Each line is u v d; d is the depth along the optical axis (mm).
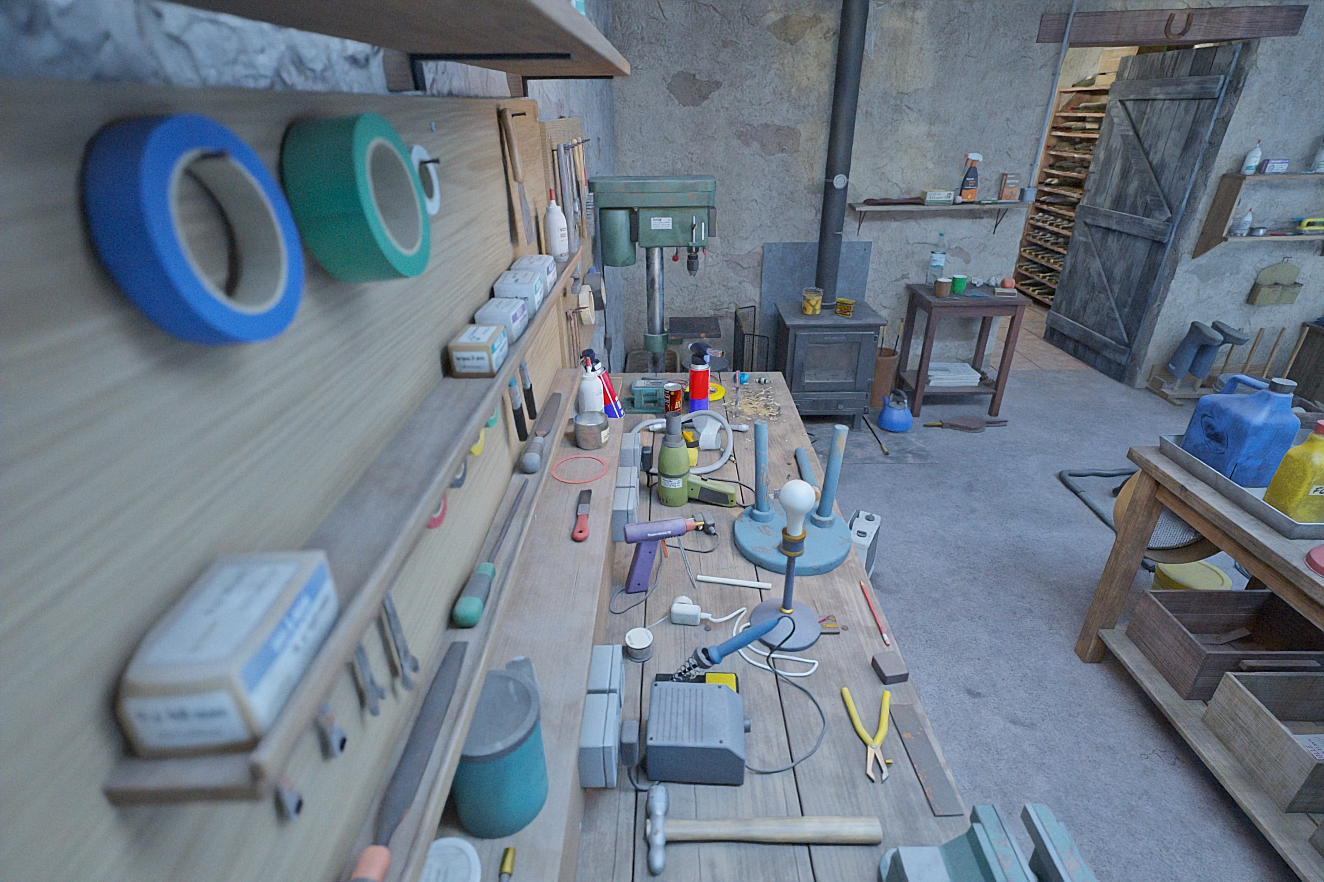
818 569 1331
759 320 4162
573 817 802
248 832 401
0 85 259
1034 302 6294
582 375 1531
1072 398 4265
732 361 4317
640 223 2404
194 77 441
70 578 285
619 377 2279
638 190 2326
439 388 711
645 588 1292
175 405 343
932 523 3017
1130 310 4359
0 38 300
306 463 464
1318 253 4000
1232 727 1770
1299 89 3600
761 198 3848
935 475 3405
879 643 1169
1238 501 1692
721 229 3927
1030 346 5172
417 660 618
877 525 2567
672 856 844
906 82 3572
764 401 2113
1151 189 4136
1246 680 1786
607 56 805
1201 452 1838
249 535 401
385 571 413
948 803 899
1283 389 1652
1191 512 1815
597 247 2646
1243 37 3479
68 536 284
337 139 432
